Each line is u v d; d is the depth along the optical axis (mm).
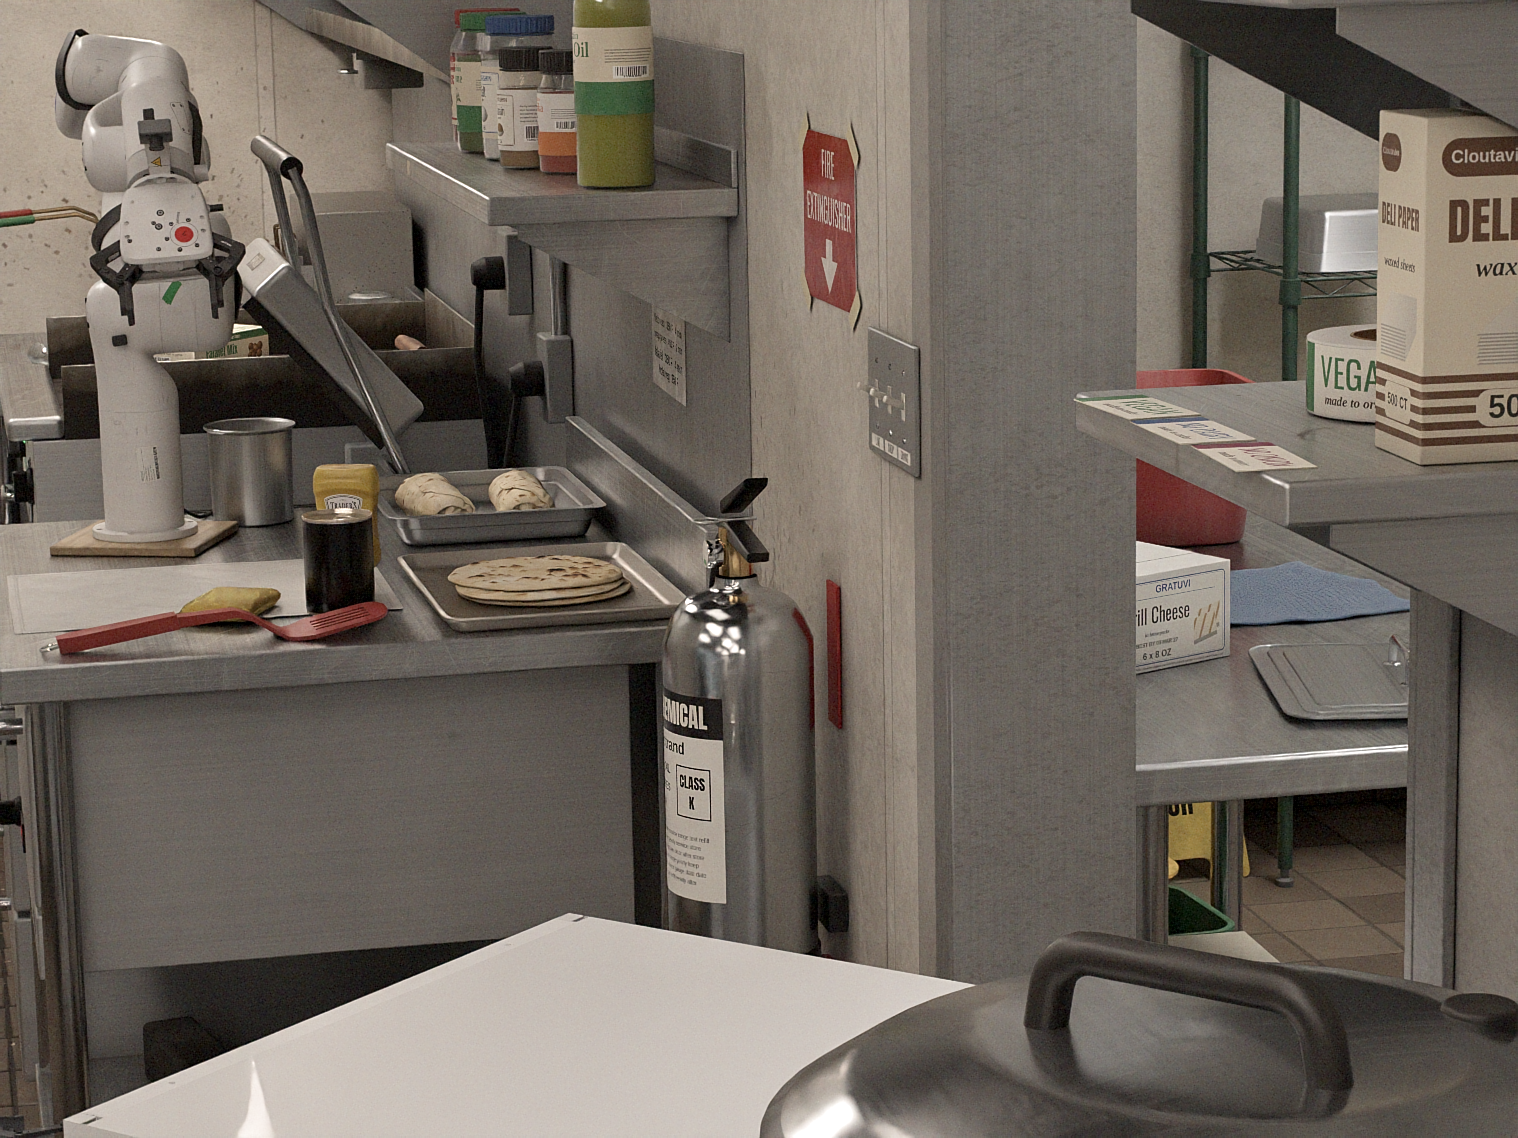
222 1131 2540
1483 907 2042
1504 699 1997
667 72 4126
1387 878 6115
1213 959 1398
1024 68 3001
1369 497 1702
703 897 3471
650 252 3845
